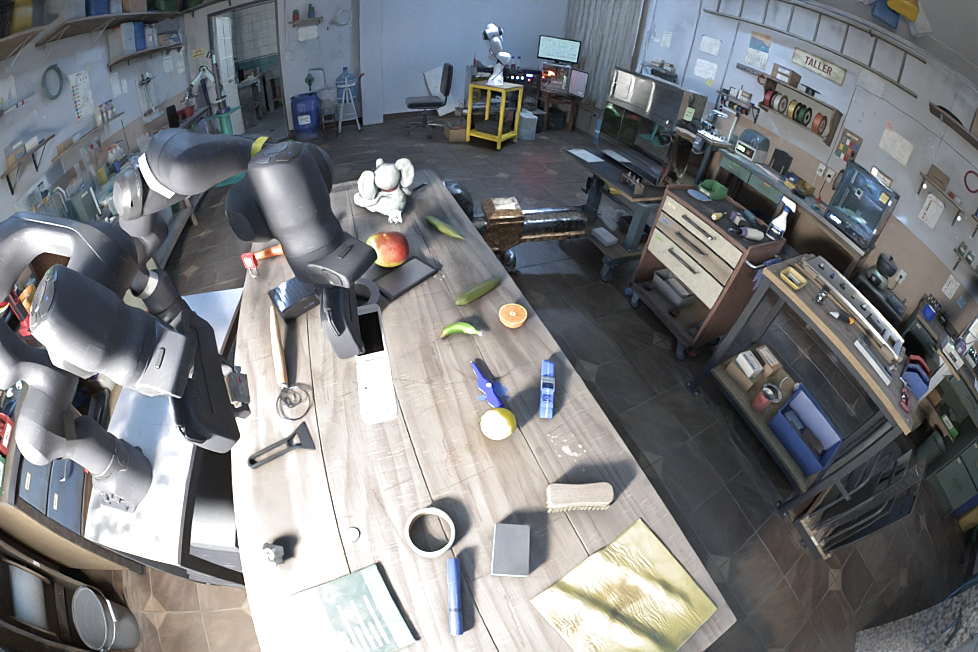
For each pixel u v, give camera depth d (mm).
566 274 2364
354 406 711
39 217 162
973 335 553
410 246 1126
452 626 428
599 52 4061
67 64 622
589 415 756
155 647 526
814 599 919
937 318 1384
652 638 422
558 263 2443
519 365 835
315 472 596
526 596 488
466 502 600
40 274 638
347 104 4287
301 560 474
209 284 1973
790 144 2393
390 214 1249
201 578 716
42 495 359
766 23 2025
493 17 4159
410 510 577
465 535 557
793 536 1171
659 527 583
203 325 396
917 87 1023
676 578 508
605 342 1965
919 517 1058
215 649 654
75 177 1074
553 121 5007
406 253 993
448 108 4913
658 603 475
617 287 2327
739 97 2562
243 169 481
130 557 476
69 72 679
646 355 1925
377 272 1021
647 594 488
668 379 1816
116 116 1323
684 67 3121
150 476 535
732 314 1744
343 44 3643
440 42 4183
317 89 3928
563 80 4486
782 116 2230
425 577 496
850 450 1226
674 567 523
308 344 809
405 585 481
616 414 1643
